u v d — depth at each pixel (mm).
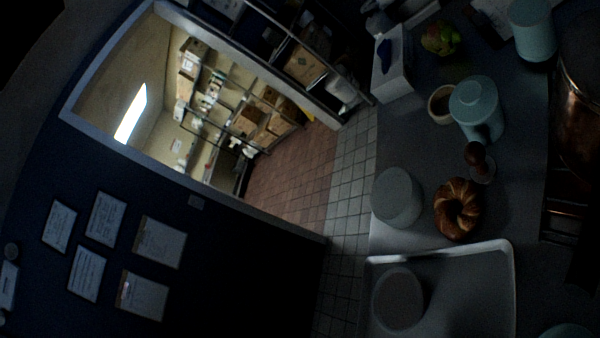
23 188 707
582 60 98
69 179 932
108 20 1143
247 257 1565
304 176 2838
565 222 199
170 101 4190
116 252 1047
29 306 586
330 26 2301
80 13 800
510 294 236
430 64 567
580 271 83
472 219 328
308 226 2352
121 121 2337
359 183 1946
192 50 2522
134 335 977
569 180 199
